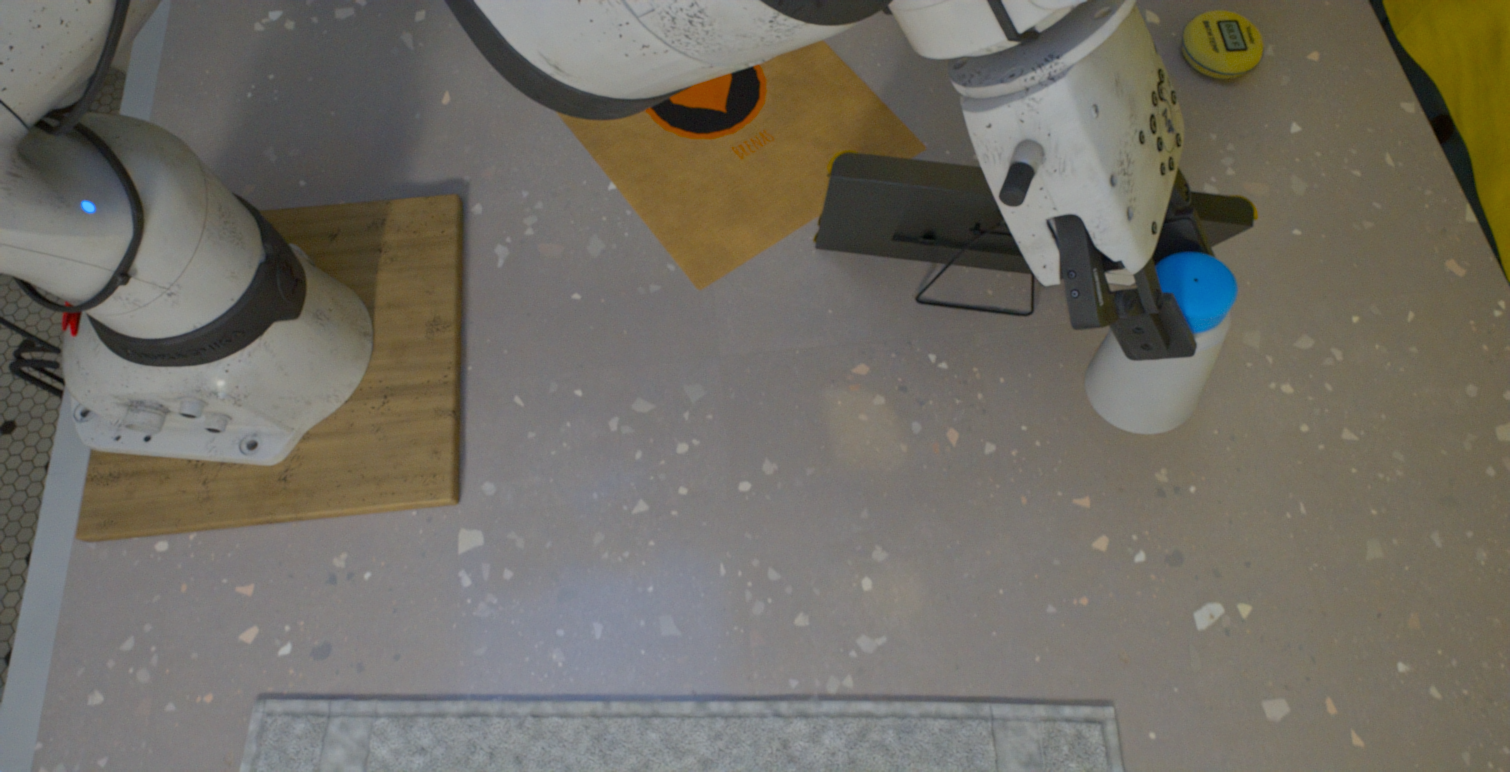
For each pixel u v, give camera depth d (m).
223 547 0.635
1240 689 0.605
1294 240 0.740
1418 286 0.725
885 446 0.668
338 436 0.651
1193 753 0.589
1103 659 0.611
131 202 0.446
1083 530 0.645
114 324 0.510
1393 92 0.801
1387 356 0.701
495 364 0.691
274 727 0.586
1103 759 0.583
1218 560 0.638
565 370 0.689
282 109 0.782
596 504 0.649
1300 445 0.672
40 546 0.637
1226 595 0.628
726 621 0.618
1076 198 0.333
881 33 0.821
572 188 0.753
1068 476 0.661
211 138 0.769
